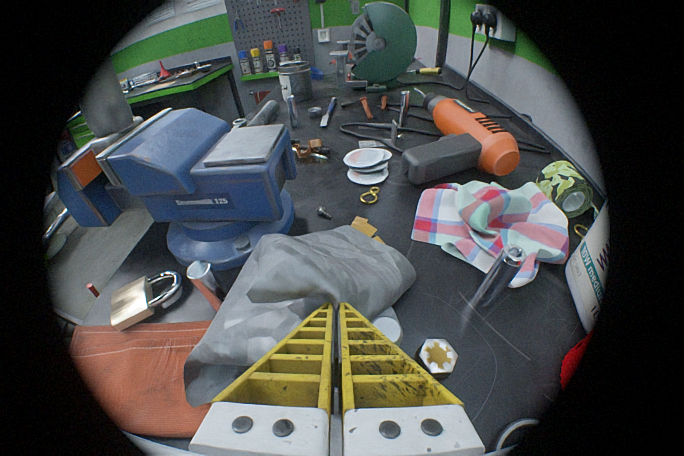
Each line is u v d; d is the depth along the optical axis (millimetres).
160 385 182
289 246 144
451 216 292
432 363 160
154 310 238
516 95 505
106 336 217
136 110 1829
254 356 141
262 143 235
